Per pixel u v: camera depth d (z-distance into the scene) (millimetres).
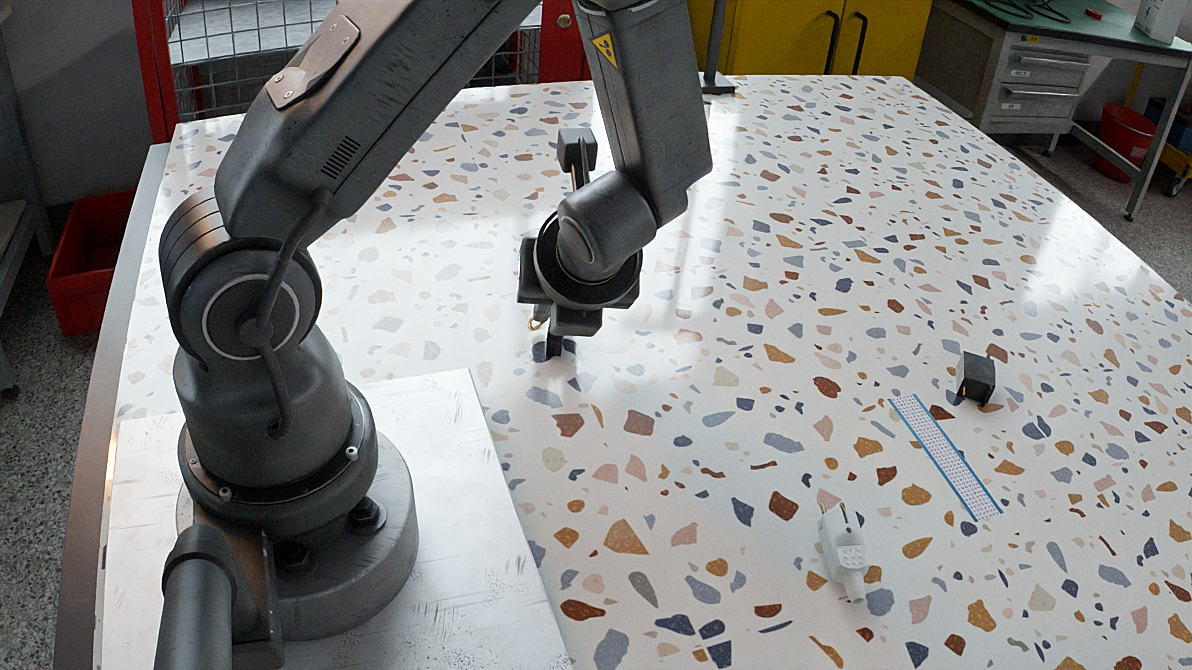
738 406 636
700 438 606
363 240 782
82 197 1983
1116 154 2679
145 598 434
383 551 433
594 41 391
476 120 1015
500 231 811
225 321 325
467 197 860
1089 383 690
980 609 490
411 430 569
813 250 829
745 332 711
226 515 383
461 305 712
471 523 510
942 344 720
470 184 882
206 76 1927
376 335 672
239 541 378
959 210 937
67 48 1721
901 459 600
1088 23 2101
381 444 496
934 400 657
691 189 910
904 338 722
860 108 1167
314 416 380
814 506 559
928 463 598
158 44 1280
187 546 283
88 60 1765
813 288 774
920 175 1003
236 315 327
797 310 743
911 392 663
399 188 867
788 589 503
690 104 420
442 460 550
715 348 691
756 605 492
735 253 811
